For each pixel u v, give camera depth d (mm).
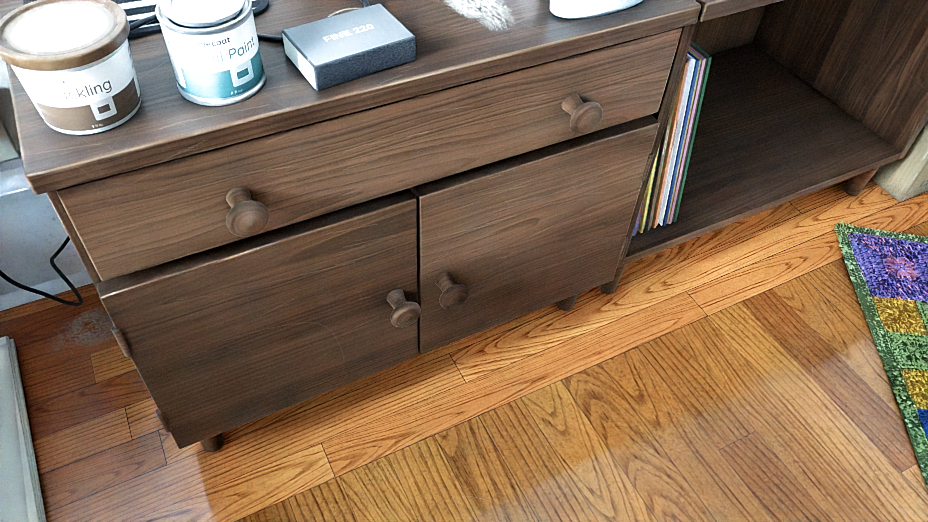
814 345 1155
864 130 1343
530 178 833
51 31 544
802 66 1438
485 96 713
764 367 1123
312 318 825
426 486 971
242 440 1004
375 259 805
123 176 589
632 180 932
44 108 560
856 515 970
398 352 955
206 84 595
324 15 714
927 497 991
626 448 1021
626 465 1004
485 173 799
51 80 534
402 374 1086
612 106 813
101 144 572
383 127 680
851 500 984
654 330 1161
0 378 1018
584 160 857
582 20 729
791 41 1443
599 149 855
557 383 1087
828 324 1185
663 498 974
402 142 704
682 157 1042
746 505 972
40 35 540
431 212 794
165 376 777
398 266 832
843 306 1212
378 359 945
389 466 988
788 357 1137
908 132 1280
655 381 1097
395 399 1057
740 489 987
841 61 1356
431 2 740
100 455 980
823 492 990
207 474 969
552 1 719
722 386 1096
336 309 834
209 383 820
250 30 591
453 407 1053
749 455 1022
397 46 646
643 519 954
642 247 1119
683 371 1111
